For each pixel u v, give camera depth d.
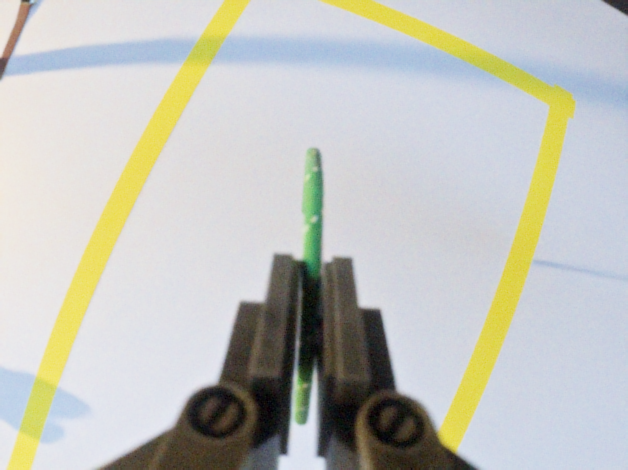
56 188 0.345
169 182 0.349
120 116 0.356
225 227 0.346
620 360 0.341
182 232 0.344
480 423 0.329
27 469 0.306
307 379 0.096
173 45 0.368
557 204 0.360
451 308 0.343
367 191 0.354
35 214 0.341
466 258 0.349
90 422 0.317
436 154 0.361
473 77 0.374
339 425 0.058
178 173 0.351
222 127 0.358
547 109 0.373
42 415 0.315
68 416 0.317
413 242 0.349
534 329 0.342
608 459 0.326
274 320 0.068
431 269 0.347
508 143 0.366
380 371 0.068
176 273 0.339
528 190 0.360
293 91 0.365
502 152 0.364
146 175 0.349
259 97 0.363
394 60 0.373
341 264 0.086
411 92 0.369
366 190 0.354
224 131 0.357
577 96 0.378
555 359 0.339
